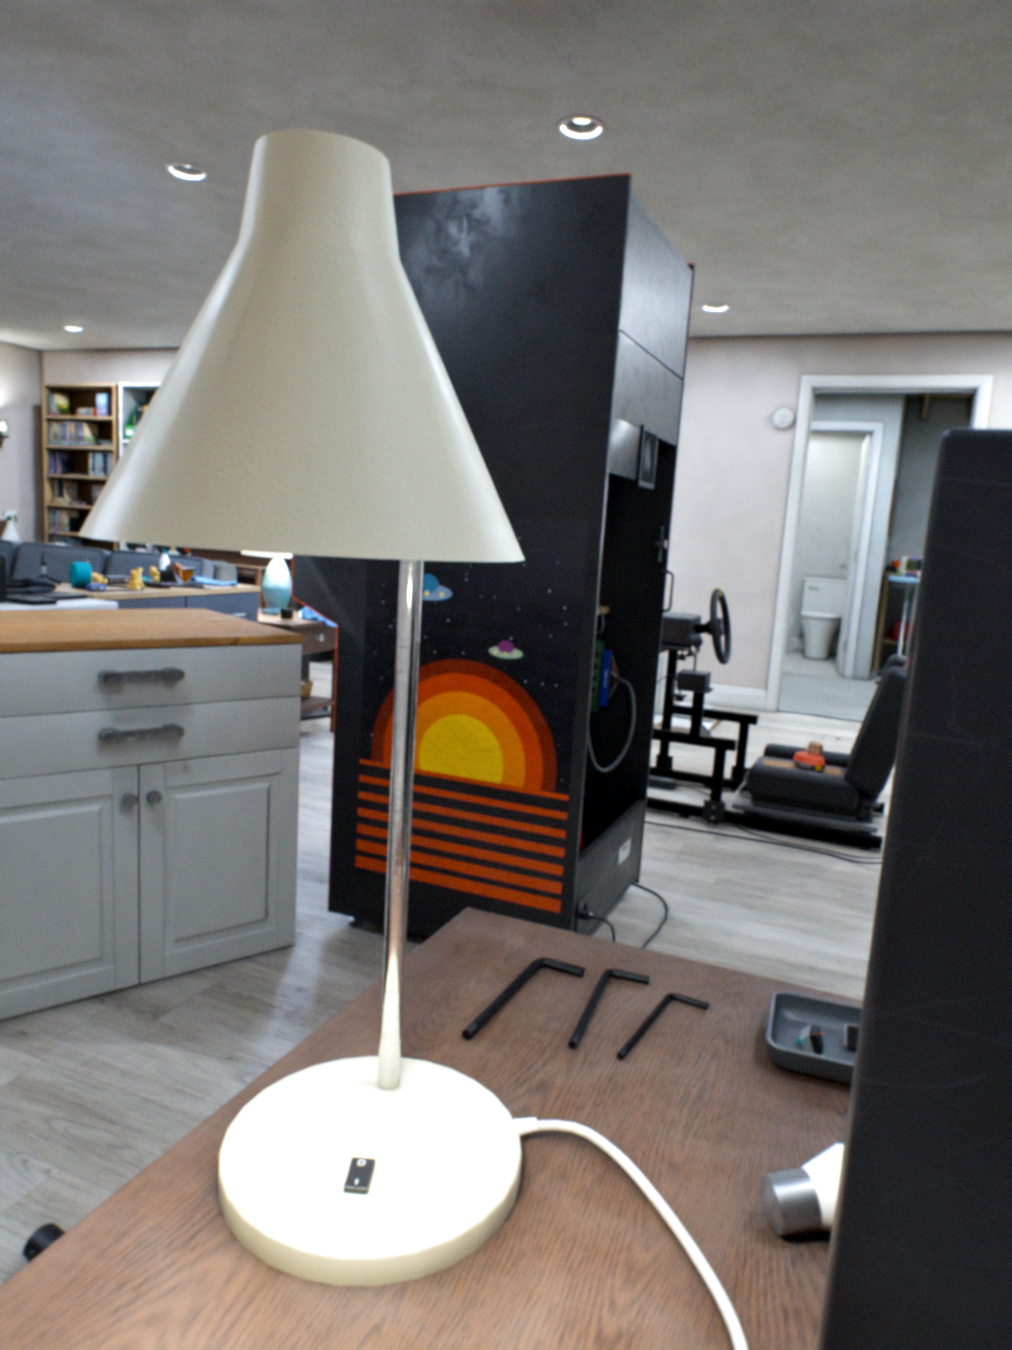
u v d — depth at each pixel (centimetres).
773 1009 61.7
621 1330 38.1
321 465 21.6
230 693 210.1
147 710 198.6
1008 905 20.0
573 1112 52.2
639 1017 63.0
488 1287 39.8
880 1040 21.4
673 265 230.3
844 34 233.2
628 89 269.0
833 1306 22.6
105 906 200.2
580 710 208.7
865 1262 22.2
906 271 424.8
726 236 392.3
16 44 265.3
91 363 783.1
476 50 252.4
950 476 19.4
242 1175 43.2
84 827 194.1
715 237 394.4
